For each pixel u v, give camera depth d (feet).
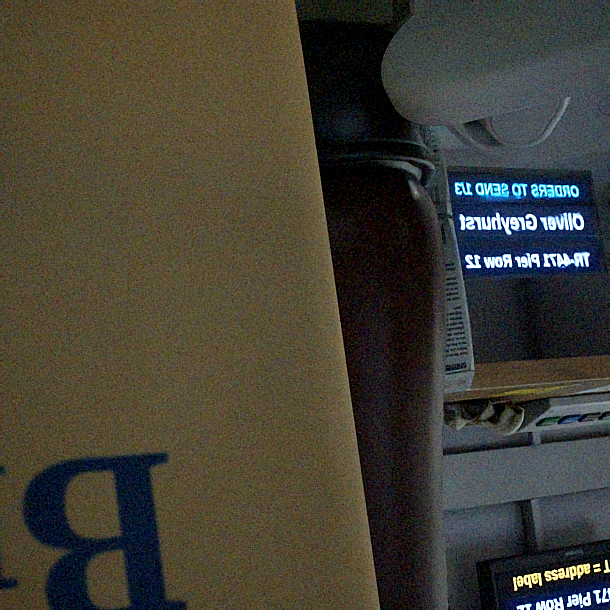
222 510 0.739
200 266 0.759
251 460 0.757
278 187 0.800
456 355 1.941
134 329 0.723
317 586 0.767
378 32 1.168
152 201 0.745
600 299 9.214
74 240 0.709
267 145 0.800
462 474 9.161
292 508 0.767
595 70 0.942
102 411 0.702
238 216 0.781
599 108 1.098
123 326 0.719
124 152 0.739
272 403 0.772
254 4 0.814
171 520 0.717
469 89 0.974
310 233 0.808
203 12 0.793
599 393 8.986
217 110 0.785
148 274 0.735
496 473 9.313
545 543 9.566
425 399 1.163
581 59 0.942
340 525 0.783
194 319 0.750
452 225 1.983
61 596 0.668
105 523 0.691
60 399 0.688
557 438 9.786
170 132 0.762
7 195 0.689
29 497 0.667
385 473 1.141
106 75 0.740
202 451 0.737
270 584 0.750
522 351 9.645
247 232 0.783
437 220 1.205
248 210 0.786
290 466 0.771
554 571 9.066
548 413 8.813
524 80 0.959
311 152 0.825
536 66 0.954
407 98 1.002
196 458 0.734
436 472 1.182
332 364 0.802
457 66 0.988
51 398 0.685
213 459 0.741
